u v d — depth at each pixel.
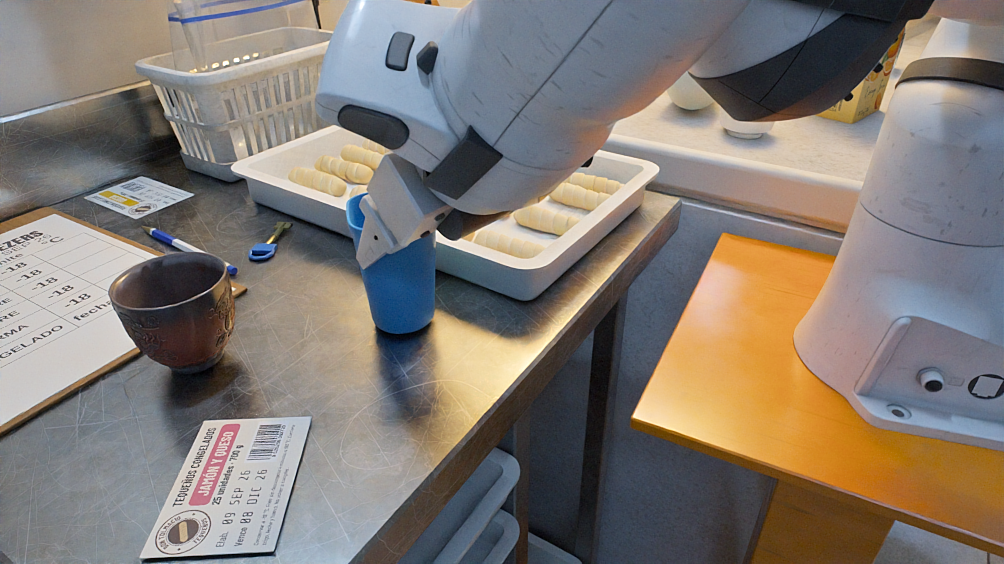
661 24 0.199
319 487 0.377
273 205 0.679
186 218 0.672
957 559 1.301
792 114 0.300
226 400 0.439
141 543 0.346
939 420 0.473
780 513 0.624
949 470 0.446
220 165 0.731
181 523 0.353
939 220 0.429
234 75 0.682
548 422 1.117
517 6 0.216
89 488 0.377
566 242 0.537
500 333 0.501
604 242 0.623
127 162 0.756
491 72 0.247
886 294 0.467
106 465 0.392
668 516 1.066
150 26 0.758
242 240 0.631
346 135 0.792
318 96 0.277
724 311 0.608
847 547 0.606
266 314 0.525
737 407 0.500
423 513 0.386
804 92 0.281
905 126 0.429
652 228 0.646
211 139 0.714
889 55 0.820
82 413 0.430
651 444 1.008
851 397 0.500
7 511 0.364
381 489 0.375
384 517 0.359
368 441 0.407
